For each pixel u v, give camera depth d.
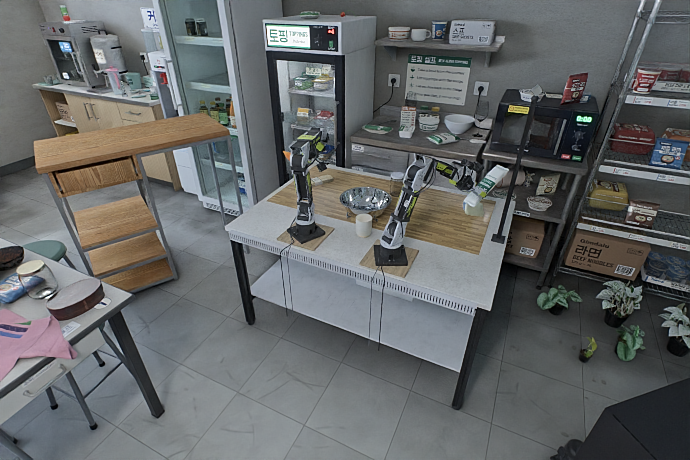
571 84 2.074
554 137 2.162
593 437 1.353
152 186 4.005
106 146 2.227
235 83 2.674
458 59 2.614
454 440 1.759
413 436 1.776
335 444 1.747
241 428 1.812
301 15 2.424
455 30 2.335
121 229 2.415
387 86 2.925
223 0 2.404
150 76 3.892
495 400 1.927
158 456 1.706
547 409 1.885
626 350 2.055
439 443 1.748
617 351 2.052
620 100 1.956
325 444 1.747
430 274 1.646
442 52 2.640
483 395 1.951
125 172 2.220
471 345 1.648
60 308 1.338
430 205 2.157
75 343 1.320
